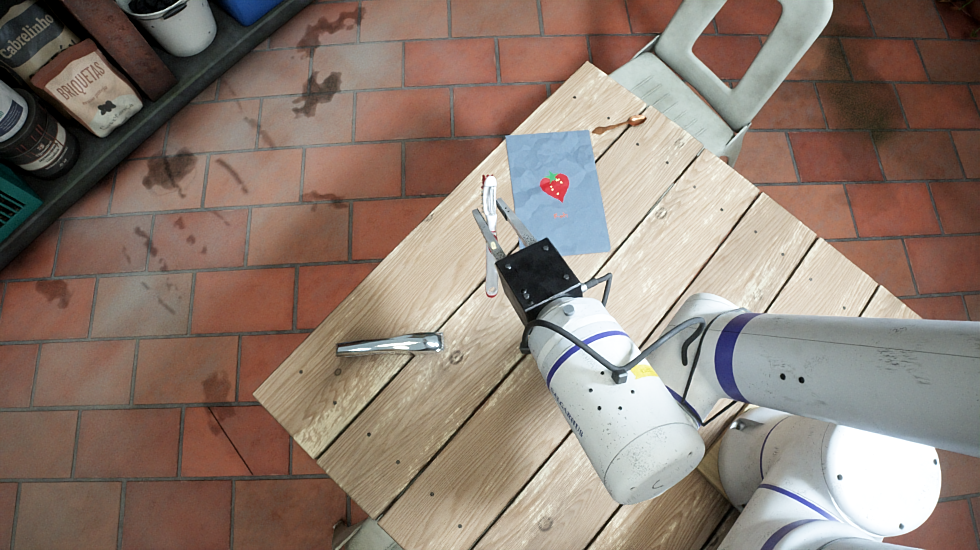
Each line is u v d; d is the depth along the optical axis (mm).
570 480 897
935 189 1966
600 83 1124
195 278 1821
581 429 510
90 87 1696
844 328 445
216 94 2038
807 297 995
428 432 916
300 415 920
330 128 1993
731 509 887
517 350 959
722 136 1507
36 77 1595
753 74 1394
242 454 1653
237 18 2000
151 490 1615
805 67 2117
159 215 1884
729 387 559
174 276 1818
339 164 1949
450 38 2123
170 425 1673
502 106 2029
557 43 2120
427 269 1000
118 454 1643
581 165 1065
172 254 1842
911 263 1875
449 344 960
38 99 1686
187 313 1782
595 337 535
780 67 1320
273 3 2041
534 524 875
